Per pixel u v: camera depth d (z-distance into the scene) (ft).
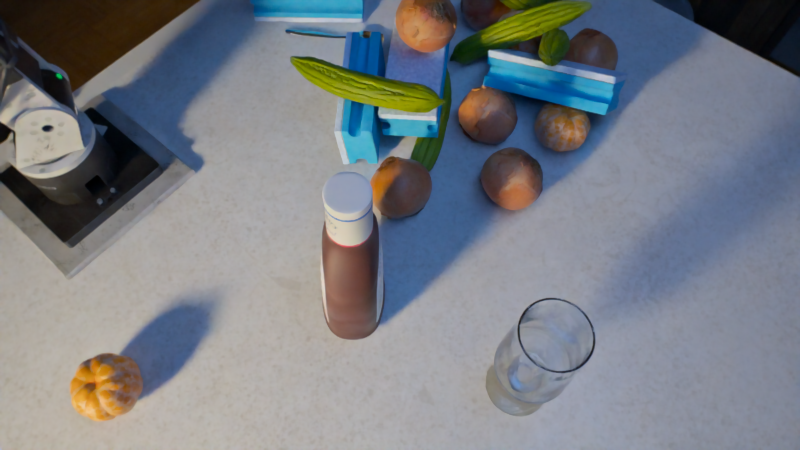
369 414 2.053
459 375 2.113
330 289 1.792
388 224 2.388
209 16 2.913
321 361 2.137
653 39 2.838
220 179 2.487
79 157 2.174
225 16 2.912
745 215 2.404
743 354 2.145
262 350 2.156
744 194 2.448
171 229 2.380
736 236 2.361
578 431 2.026
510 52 2.523
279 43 2.831
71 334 2.184
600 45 2.508
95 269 2.302
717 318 2.207
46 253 2.296
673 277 2.282
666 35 2.849
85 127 2.234
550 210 2.416
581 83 2.328
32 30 6.035
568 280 2.277
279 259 2.320
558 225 2.385
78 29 6.040
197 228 2.382
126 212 2.377
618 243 2.348
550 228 2.379
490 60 2.485
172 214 2.411
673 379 2.105
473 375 2.113
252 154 2.543
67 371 2.122
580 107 2.354
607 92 2.322
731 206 2.423
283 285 2.270
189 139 2.579
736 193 2.451
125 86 2.714
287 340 2.172
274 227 2.383
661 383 2.099
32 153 2.091
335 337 2.177
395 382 2.102
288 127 2.607
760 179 2.481
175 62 2.779
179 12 6.145
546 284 2.270
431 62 2.429
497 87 2.501
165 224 2.391
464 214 2.409
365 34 2.807
